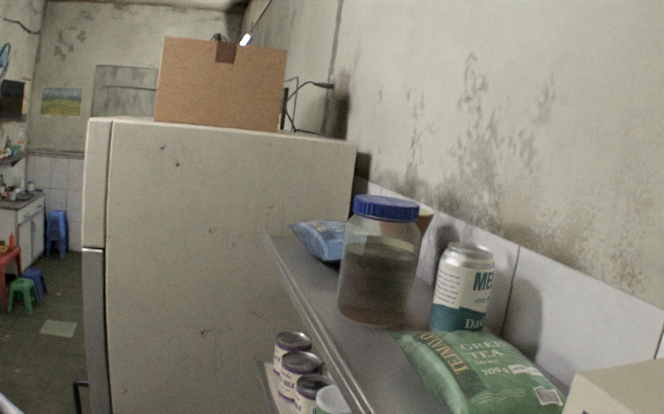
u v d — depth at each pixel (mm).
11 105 4535
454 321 559
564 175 531
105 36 5585
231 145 1043
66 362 3263
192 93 1122
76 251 5934
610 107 461
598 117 479
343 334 576
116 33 5620
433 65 873
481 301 558
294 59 2201
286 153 1079
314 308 649
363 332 589
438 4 862
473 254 552
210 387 1121
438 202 823
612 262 447
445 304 565
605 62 466
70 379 3051
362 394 417
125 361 1053
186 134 1013
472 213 720
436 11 869
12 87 4477
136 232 1017
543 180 567
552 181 551
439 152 834
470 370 405
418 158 911
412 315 666
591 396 251
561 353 503
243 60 1148
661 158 392
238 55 1142
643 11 406
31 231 4841
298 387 822
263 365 1044
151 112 5973
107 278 1014
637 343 399
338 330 586
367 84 1214
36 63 5369
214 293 1087
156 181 1012
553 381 489
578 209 504
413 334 502
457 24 792
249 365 1138
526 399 371
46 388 2844
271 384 964
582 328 477
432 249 832
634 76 425
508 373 400
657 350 375
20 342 3337
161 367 1080
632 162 429
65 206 5801
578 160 509
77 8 5400
